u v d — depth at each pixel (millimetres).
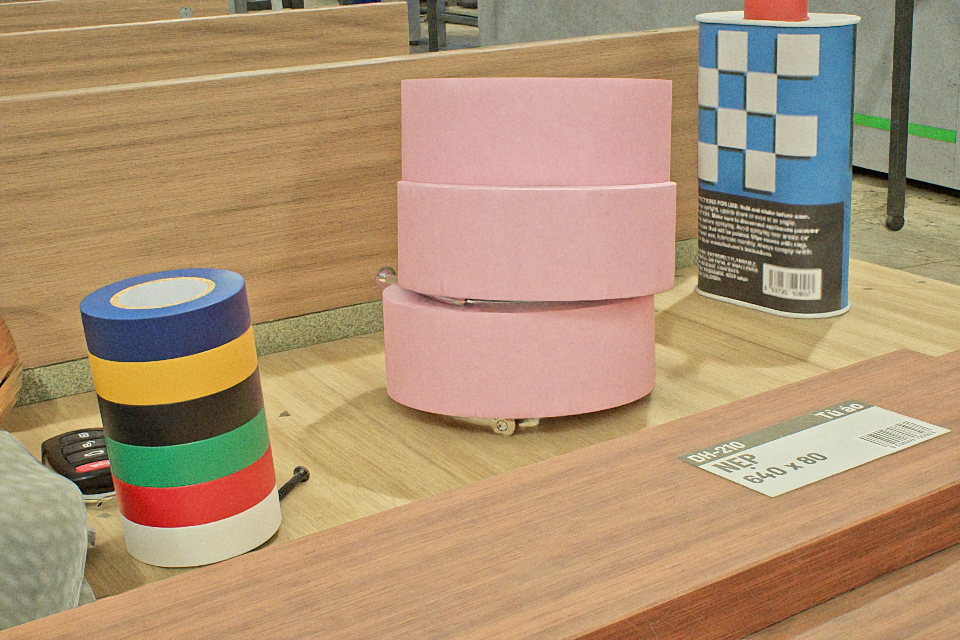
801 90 777
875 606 337
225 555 536
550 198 613
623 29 5992
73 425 691
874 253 3844
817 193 791
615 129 645
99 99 707
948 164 4314
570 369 639
